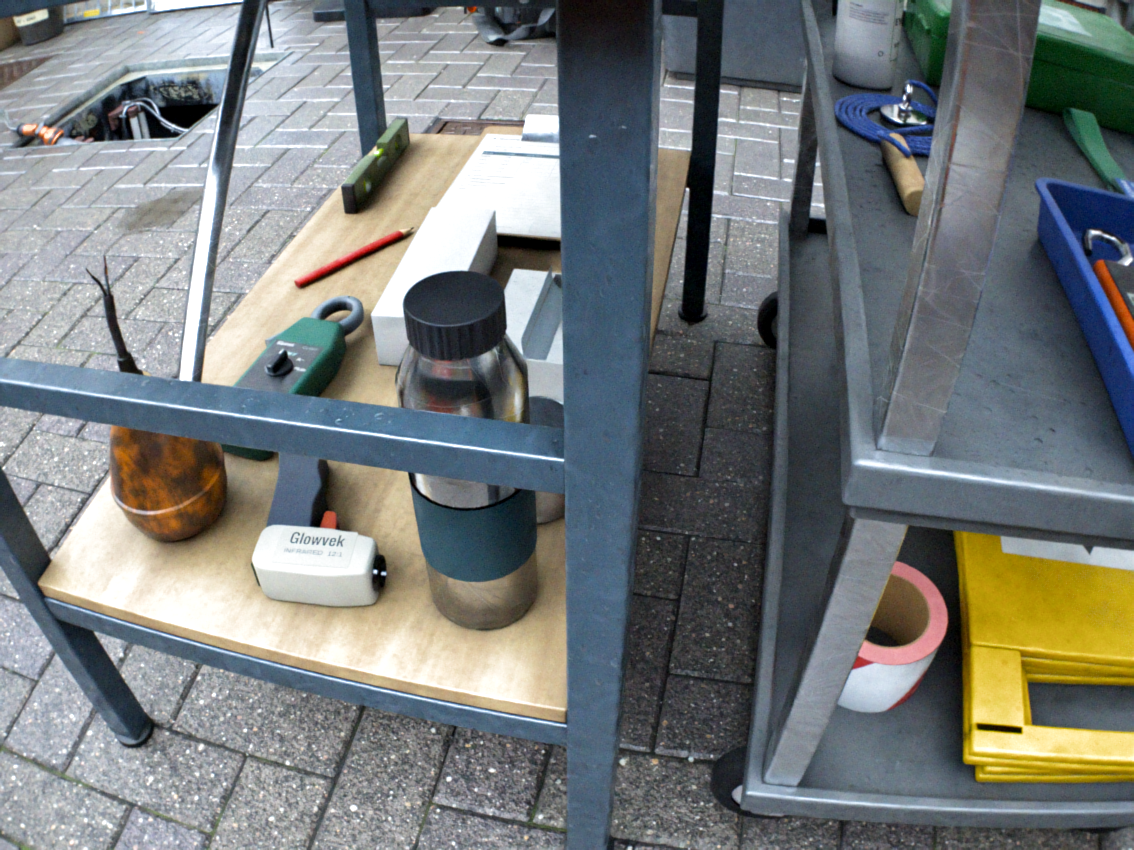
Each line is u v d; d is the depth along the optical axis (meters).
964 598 0.734
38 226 1.809
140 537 0.729
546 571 0.696
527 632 0.654
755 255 1.561
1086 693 0.683
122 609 0.671
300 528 0.681
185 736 0.885
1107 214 0.590
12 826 0.777
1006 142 0.296
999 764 0.612
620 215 0.346
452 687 0.619
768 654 0.721
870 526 0.440
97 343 1.436
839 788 0.647
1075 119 0.773
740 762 0.748
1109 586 0.710
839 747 0.676
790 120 2.044
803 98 1.126
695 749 0.866
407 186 1.194
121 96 2.694
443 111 2.119
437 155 1.267
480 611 0.638
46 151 2.174
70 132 2.478
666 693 0.921
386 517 0.743
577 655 0.545
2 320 1.521
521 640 0.648
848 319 0.485
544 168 1.174
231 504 0.757
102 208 1.840
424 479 0.564
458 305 0.505
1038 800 0.590
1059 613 0.694
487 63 2.376
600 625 0.520
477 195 1.120
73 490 1.170
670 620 0.991
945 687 0.708
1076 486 0.381
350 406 0.479
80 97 2.529
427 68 2.368
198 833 0.795
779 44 2.097
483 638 0.650
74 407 0.509
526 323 0.846
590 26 0.298
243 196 1.814
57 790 0.817
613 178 0.336
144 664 0.951
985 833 0.759
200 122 2.198
